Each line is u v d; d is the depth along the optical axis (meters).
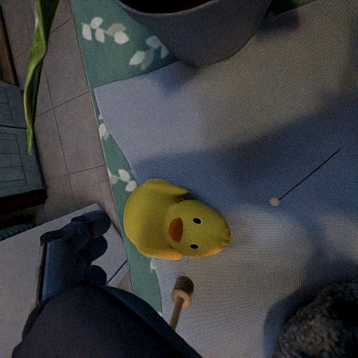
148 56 0.213
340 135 0.154
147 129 0.221
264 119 0.174
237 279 0.197
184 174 0.209
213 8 0.097
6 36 1.554
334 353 0.136
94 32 0.238
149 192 0.174
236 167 0.187
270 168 0.176
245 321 0.198
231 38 0.142
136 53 0.218
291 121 0.166
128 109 0.229
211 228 0.140
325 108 0.156
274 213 0.178
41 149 1.535
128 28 0.219
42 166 1.549
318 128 0.159
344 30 0.147
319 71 0.156
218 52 0.159
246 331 0.199
